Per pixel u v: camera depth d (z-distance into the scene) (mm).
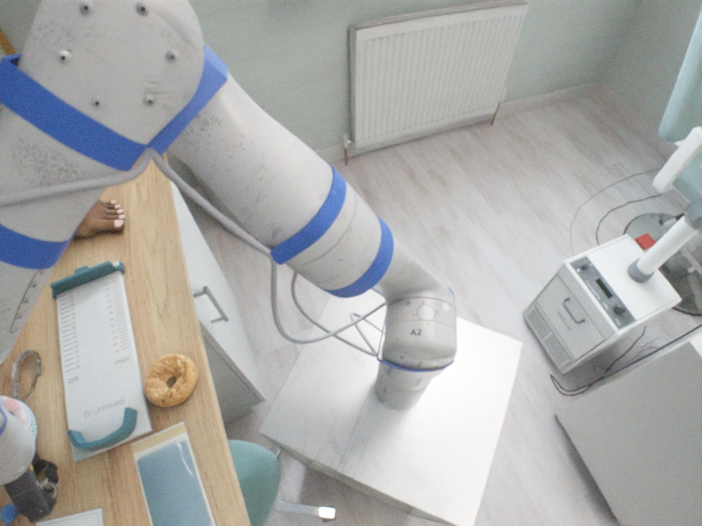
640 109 2279
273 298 356
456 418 716
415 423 712
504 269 1801
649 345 1591
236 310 1468
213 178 302
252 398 1321
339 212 315
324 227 309
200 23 1337
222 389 1151
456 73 1870
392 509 1294
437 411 723
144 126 203
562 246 1870
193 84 208
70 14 159
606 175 2132
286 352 1593
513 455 1382
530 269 1801
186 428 592
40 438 573
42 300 706
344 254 333
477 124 2341
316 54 1621
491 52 1832
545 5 1819
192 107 238
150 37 179
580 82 2406
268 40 1492
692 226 1018
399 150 2212
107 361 635
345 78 1774
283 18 1443
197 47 198
